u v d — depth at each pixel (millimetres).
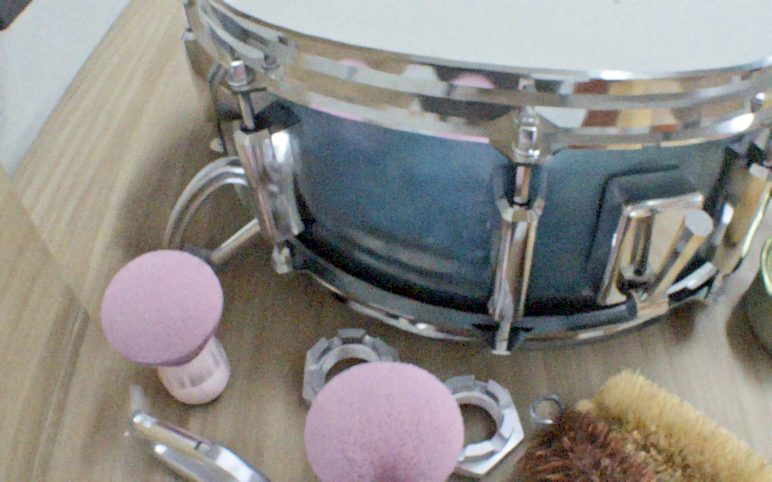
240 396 311
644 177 238
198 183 318
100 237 397
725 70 199
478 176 250
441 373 313
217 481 267
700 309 324
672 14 252
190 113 486
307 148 288
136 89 522
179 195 419
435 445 209
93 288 366
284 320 342
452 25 246
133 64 556
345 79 226
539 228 237
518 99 211
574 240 269
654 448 233
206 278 266
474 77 210
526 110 210
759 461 219
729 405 282
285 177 289
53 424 294
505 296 258
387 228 293
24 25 463
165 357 252
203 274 269
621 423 244
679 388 293
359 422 210
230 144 409
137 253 384
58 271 314
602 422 238
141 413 261
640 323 319
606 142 210
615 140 211
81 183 438
